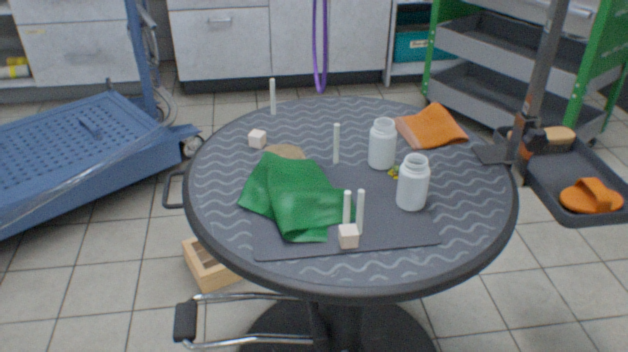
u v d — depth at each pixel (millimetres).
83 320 1419
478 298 1484
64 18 2225
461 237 785
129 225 1744
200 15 2262
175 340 1074
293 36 2375
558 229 1727
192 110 2410
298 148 991
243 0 2250
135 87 2526
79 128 1924
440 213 831
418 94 2546
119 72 2399
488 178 910
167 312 1443
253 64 2427
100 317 1427
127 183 1807
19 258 1615
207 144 1002
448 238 783
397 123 1054
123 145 1826
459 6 2250
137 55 1900
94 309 1450
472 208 842
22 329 1393
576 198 925
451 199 861
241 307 1458
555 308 1453
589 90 1835
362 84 2637
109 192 1773
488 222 813
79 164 1729
